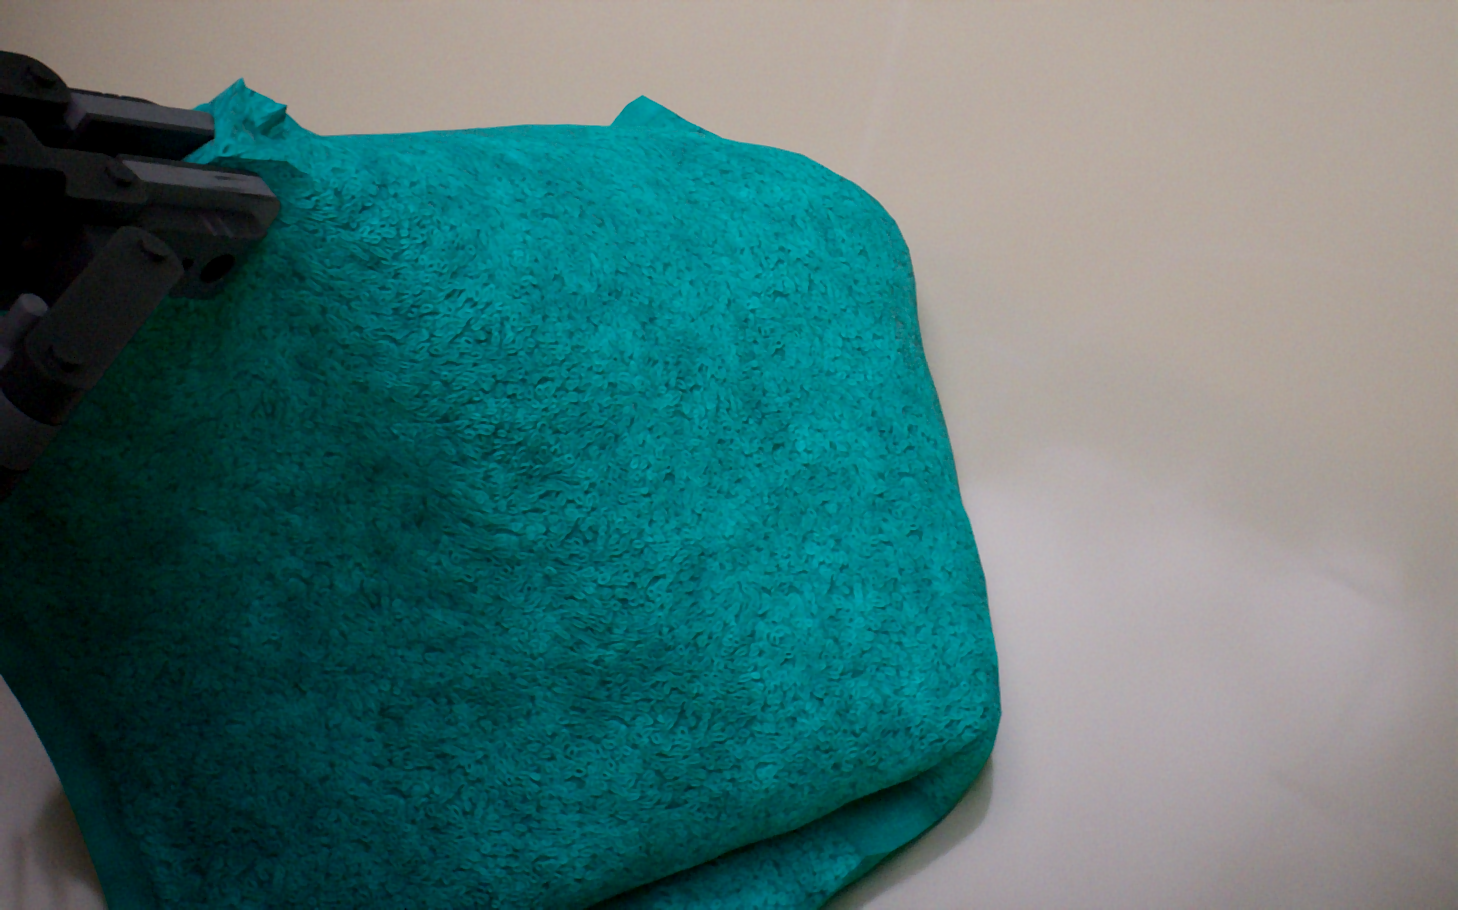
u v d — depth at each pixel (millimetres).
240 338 679
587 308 703
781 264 761
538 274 695
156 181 628
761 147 789
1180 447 812
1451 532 803
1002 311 830
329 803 725
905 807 752
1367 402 820
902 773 738
